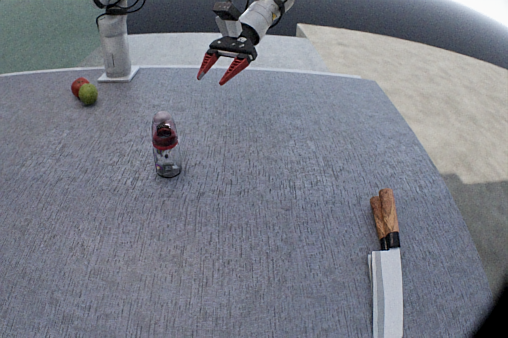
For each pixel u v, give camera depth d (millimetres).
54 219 475
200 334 324
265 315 347
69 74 1026
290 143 668
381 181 556
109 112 784
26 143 666
